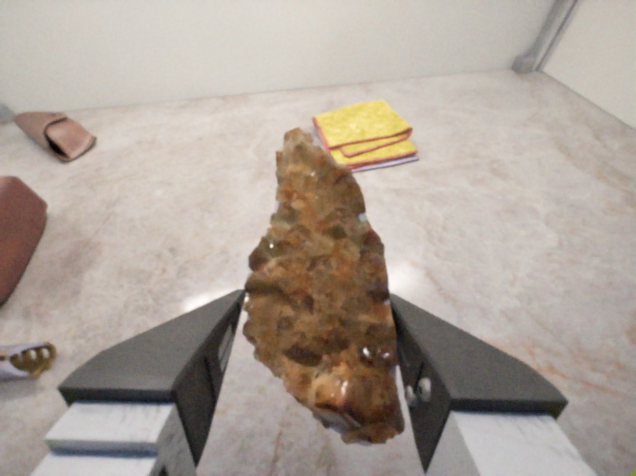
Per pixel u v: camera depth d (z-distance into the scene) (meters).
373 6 0.494
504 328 0.258
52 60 0.502
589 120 0.471
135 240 0.345
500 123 0.477
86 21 0.464
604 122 0.465
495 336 0.254
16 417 0.229
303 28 0.508
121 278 0.311
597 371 0.233
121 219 0.369
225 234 0.345
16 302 0.297
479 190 0.375
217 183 0.408
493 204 0.358
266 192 0.391
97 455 0.053
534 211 0.347
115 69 0.525
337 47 0.540
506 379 0.063
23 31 0.464
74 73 0.522
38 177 0.435
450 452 0.060
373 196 0.376
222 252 0.328
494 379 0.063
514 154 0.421
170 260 0.323
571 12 0.514
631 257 0.300
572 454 0.052
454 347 0.076
